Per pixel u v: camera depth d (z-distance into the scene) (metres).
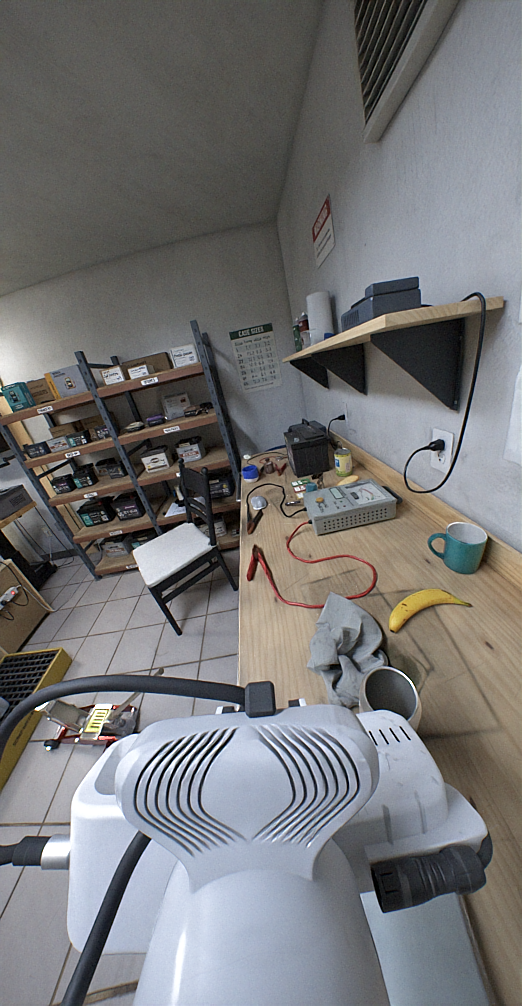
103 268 1.643
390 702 0.311
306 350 0.872
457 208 0.410
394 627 0.443
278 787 0.067
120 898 0.061
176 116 0.779
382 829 0.086
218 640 1.416
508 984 0.155
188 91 0.700
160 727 0.082
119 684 0.088
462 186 0.386
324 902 0.054
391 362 0.766
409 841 0.083
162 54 0.582
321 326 1.061
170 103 0.727
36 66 0.537
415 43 0.329
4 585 1.561
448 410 0.580
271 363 2.005
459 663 0.376
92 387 1.516
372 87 0.474
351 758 0.072
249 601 0.590
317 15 0.558
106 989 0.493
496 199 0.341
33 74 0.550
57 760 0.969
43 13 0.465
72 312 1.732
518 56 0.253
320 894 0.055
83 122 0.711
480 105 0.309
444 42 0.321
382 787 0.099
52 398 1.761
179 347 1.528
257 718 0.084
